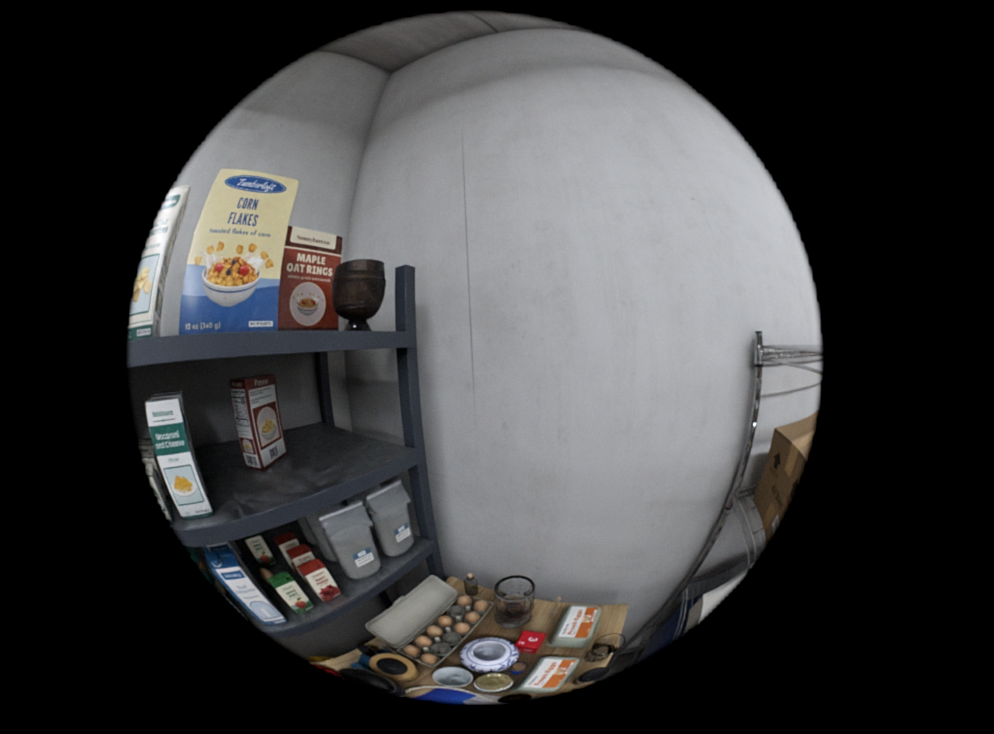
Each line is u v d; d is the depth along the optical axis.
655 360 0.468
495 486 0.660
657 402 0.468
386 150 0.810
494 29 0.427
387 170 0.802
